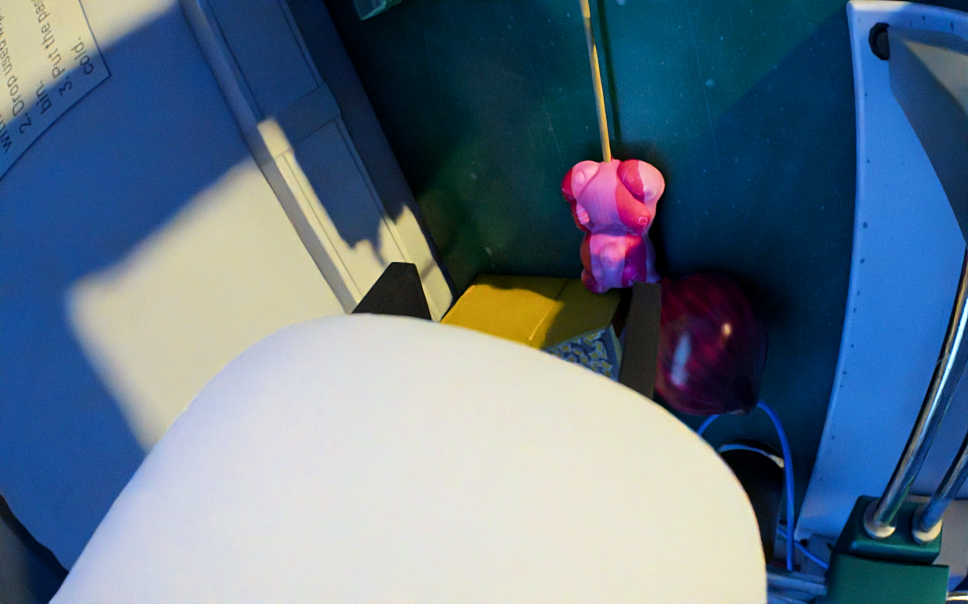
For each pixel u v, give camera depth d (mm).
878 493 225
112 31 171
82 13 149
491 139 273
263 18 226
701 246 231
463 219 339
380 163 346
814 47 135
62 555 155
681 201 222
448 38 241
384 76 289
